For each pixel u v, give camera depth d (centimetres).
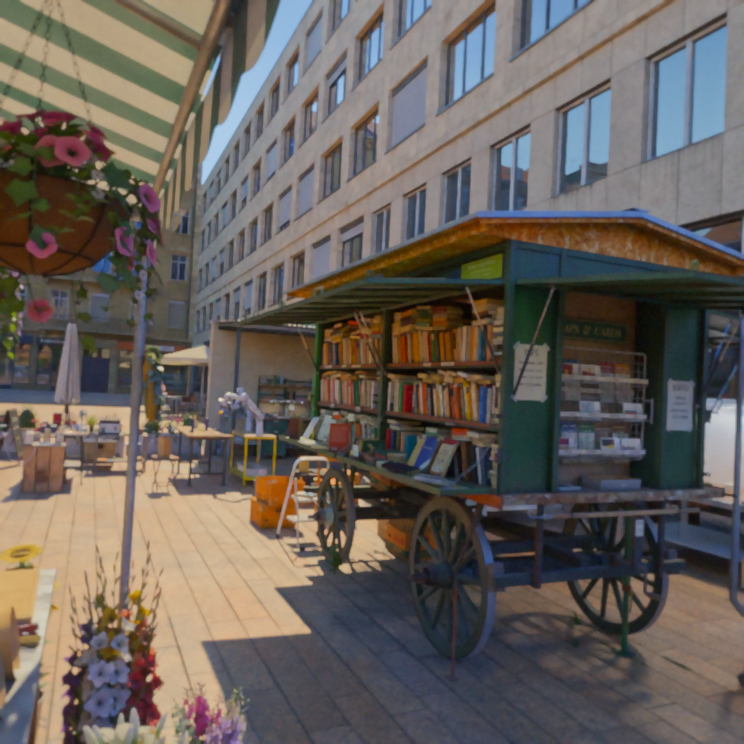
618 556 370.1
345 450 478.8
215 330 1327.7
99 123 181.5
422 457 399.0
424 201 1653.4
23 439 1143.4
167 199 213.9
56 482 834.9
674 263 381.7
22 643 165.3
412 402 443.5
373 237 1931.3
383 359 471.7
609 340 388.9
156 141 182.3
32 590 203.0
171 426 1272.8
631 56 1002.8
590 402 368.3
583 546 426.0
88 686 183.2
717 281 238.6
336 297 376.8
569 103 1145.2
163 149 186.8
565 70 1146.0
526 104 1247.0
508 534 436.7
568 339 377.7
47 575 224.2
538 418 344.7
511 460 337.4
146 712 190.8
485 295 412.7
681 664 388.7
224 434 966.1
